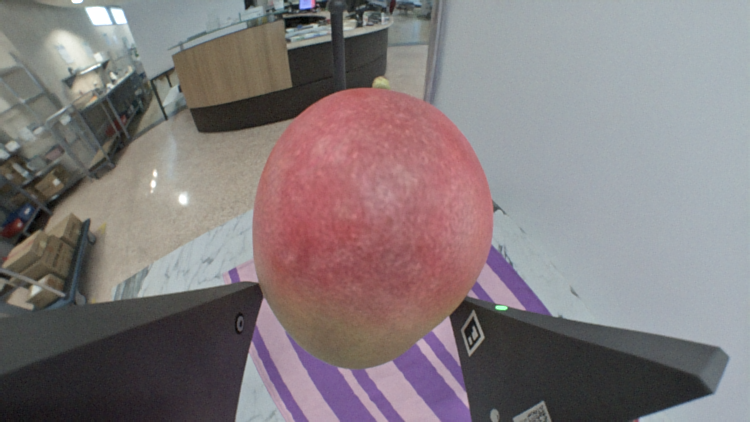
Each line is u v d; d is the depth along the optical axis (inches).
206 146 76.69
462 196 2.25
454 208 2.18
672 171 5.33
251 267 15.37
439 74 18.12
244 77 65.65
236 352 2.51
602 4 4.91
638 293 8.37
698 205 4.39
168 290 13.43
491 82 14.32
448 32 14.76
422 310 2.47
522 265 15.72
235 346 2.51
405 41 169.28
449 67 16.81
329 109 2.35
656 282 7.07
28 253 20.03
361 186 1.99
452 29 14.28
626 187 8.29
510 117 14.46
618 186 8.81
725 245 3.41
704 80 2.86
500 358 2.32
